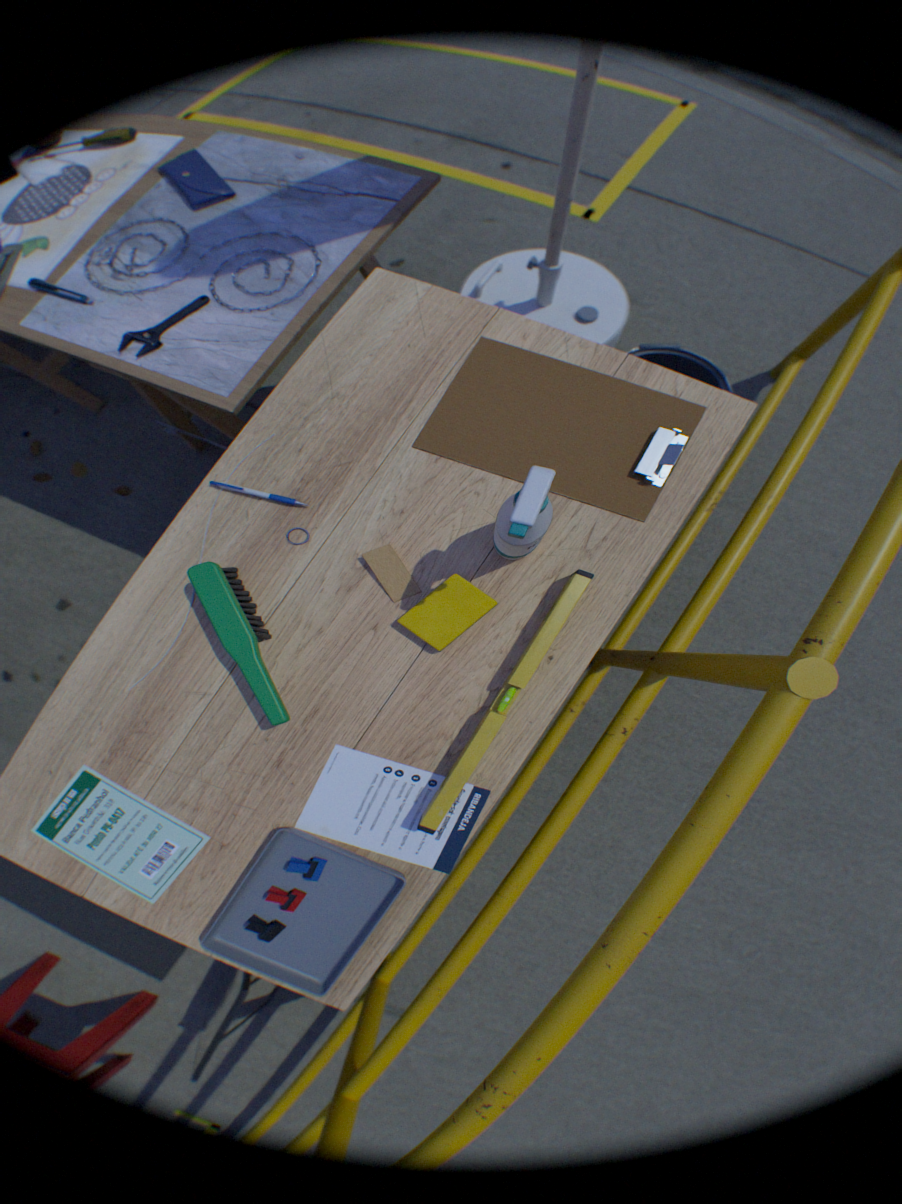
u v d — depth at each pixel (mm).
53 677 1533
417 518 843
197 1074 1101
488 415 855
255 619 810
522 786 1369
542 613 828
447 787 752
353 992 773
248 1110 1400
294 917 780
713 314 1639
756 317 1639
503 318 875
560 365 864
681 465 851
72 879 789
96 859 790
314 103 1733
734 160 1703
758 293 1647
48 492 1586
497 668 821
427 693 817
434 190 1686
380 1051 907
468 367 863
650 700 969
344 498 846
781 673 553
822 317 1640
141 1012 1358
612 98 1734
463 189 1686
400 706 815
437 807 750
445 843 795
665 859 537
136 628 827
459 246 1663
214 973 1450
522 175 1692
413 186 904
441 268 1655
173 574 835
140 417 1608
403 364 867
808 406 1610
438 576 834
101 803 799
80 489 1586
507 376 862
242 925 779
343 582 833
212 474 850
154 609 829
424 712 814
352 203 898
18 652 1539
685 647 979
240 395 865
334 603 830
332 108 1731
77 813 797
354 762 806
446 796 751
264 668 756
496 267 1469
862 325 1041
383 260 1658
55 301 884
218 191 887
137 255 892
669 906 523
